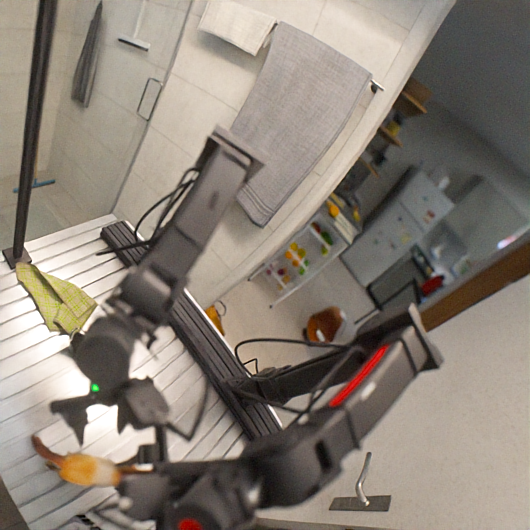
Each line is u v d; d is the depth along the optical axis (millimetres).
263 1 510
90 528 258
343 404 113
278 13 488
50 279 621
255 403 404
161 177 1294
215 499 129
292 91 538
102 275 671
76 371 506
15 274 646
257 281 1793
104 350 246
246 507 112
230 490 128
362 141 407
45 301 598
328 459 94
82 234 773
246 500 118
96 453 399
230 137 273
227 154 276
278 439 140
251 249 932
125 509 172
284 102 580
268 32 533
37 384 492
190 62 906
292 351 1373
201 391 482
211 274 1161
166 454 252
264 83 616
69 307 592
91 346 252
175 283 272
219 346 527
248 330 1489
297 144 591
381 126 727
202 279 1220
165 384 505
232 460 174
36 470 374
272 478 118
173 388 488
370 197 1704
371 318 177
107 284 654
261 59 636
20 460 392
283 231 770
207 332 551
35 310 602
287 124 596
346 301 1726
